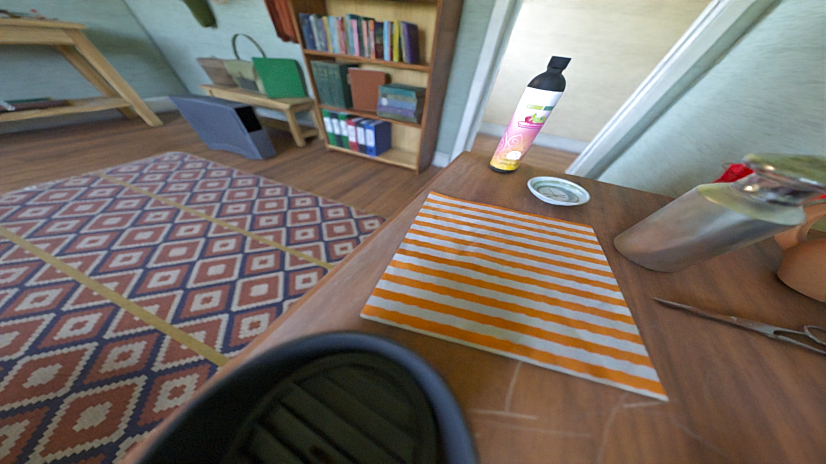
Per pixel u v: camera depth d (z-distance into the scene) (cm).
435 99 144.3
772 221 17.9
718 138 76.8
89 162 158.1
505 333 18.6
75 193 131.1
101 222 115.7
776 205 18.0
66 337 75.2
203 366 72.4
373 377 15.2
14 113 160.6
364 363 15.7
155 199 133.3
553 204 36.0
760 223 18.3
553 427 14.5
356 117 178.6
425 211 31.0
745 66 82.3
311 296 20.1
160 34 212.0
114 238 108.6
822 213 25.3
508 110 261.1
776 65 70.5
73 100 191.7
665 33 176.8
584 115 237.2
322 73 151.3
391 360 15.9
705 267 27.7
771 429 15.5
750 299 24.3
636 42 185.9
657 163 101.0
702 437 14.8
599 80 212.1
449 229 28.5
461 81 146.1
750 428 15.4
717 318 21.4
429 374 11.2
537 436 14.1
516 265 24.8
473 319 19.5
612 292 23.1
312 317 18.6
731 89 82.8
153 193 137.5
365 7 133.2
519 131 36.0
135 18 207.1
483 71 136.3
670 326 20.9
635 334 19.7
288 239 118.2
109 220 117.3
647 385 16.7
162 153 177.1
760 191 18.3
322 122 181.6
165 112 247.8
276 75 174.2
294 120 190.8
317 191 155.6
